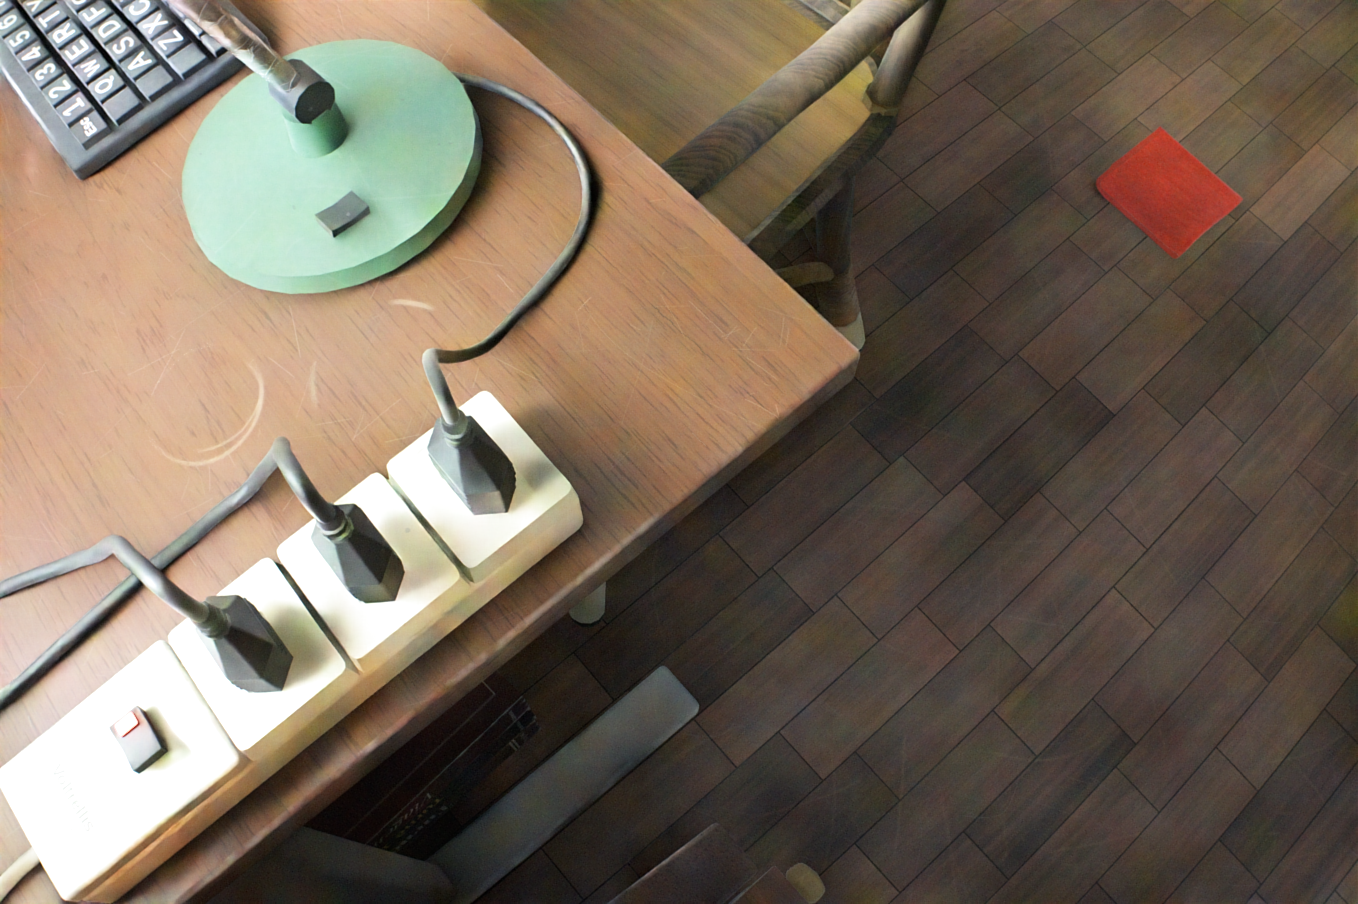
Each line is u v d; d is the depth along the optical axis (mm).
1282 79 1516
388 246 468
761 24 934
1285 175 1438
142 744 356
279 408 457
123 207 504
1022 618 1185
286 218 470
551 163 508
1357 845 1070
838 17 863
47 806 352
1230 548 1213
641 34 930
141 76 520
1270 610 1181
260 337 472
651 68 913
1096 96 1492
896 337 1329
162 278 486
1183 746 1122
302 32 549
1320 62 1533
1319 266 1374
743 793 1114
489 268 484
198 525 429
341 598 384
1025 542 1220
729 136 674
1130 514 1232
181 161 515
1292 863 1066
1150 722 1134
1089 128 1467
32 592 424
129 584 420
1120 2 1575
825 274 1112
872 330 1333
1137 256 1378
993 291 1356
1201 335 1329
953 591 1199
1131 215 1402
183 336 473
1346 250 1386
